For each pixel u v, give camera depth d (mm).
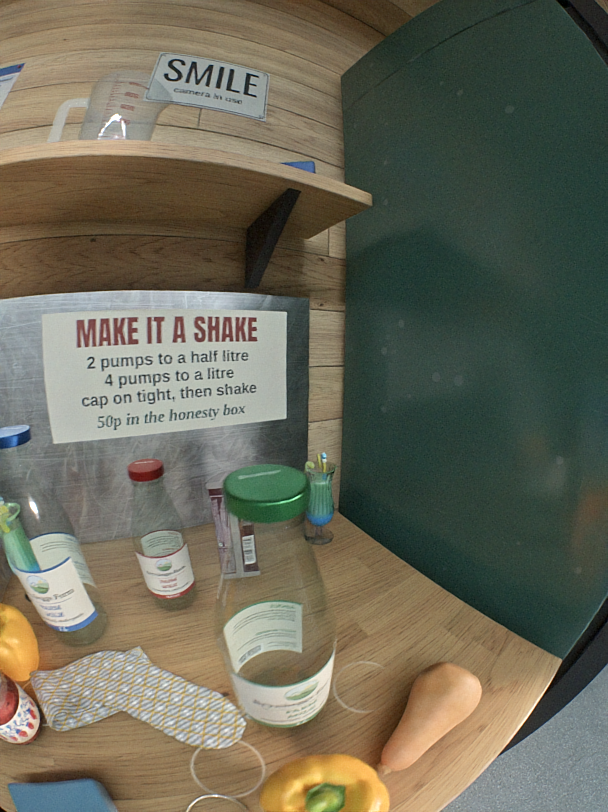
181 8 260
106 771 66
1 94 149
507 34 147
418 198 389
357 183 504
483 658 212
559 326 247
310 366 604
